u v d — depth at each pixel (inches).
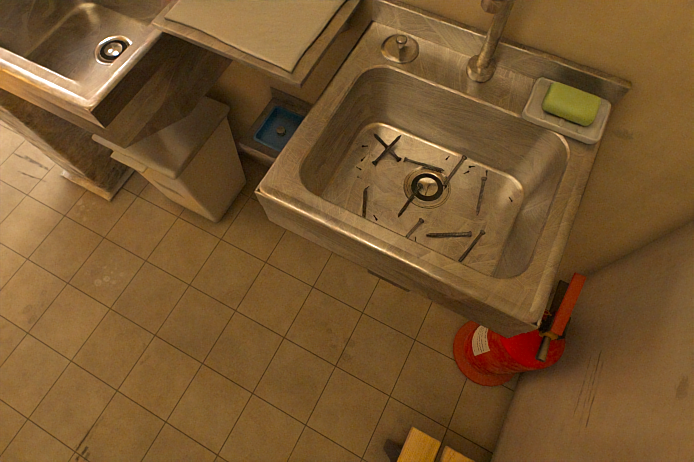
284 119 44.85
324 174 29.55
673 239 33.42
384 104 31.29
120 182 63.88
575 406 36.09
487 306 22.01
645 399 27.90
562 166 25.33
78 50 36.71
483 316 23.99
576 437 33.74
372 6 28.81
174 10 27.67
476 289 21.94
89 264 59.09
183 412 51.27
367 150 32.14
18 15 34.95
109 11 38.57
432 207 30.06
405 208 29.85
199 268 58.62
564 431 35.94
